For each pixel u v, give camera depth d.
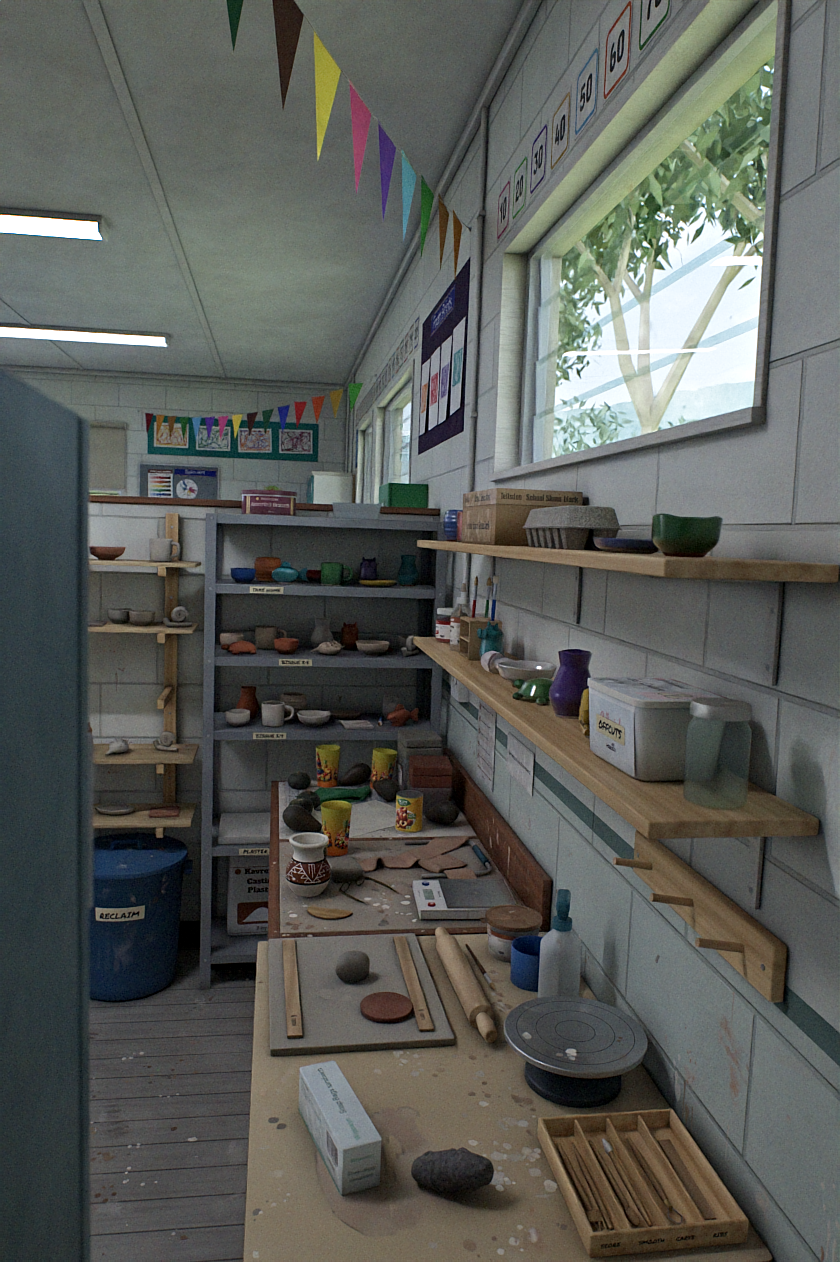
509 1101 1.346
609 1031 1.405
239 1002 3.020
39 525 0.312
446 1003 1.625
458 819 2.689
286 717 3.153
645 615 1.488
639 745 1.117
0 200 3.749
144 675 3.292
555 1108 1.333
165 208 3.765
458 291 3.120
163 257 4.486
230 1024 2.883
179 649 3.302
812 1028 1.003
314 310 5.468
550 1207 1.132
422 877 2.212
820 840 0.998
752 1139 1.121
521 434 2.504
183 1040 2.782
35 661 0.311
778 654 1.091
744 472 1.180
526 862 2.070
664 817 0.982
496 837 2.350
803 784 1.033
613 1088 1.365
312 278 4.773
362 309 5.402
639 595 1.515
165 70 2.629
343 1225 1.090
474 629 2.167
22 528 0.291
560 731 1.405
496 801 2.449
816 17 1.033
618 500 1.617
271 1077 1.384
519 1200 1.143
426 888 2.087
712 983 1.234
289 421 8.174
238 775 3.380
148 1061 2.664
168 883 3.029
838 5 0.992
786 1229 1.041
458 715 2.977
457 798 2.855
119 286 5.062
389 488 3.652
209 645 2.986
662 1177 1.186
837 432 0.984
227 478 8.139
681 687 1.211
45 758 0.327
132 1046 2.738
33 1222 0.319
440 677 3.116
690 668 1.323
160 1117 2.411
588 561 1.171
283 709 3.131
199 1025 2.870
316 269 4.606
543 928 1.949
